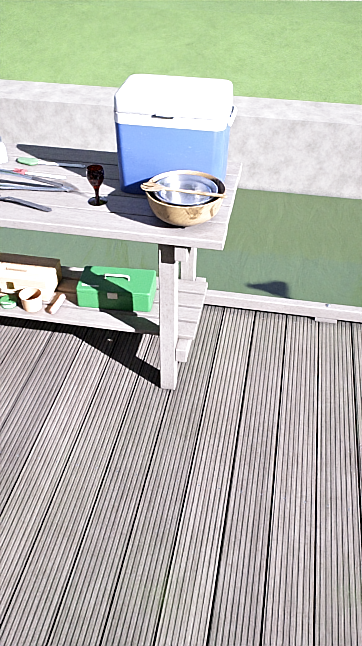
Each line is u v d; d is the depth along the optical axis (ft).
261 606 5.825
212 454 7.225
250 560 6.188
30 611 5.773
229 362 8.462
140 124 6.543
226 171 7.593
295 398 7.940
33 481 6.912
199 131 6.475
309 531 6.447
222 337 8.873
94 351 8.619
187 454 7.223
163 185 6.586
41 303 8.072
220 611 5.786
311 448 7.305
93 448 7.282
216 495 6.785
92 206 6.874
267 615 5.759
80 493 6.793
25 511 6.610
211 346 8.718
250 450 7.275
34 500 6.718
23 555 6.214
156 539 6.363
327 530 6.458
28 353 8.577
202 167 6.732
